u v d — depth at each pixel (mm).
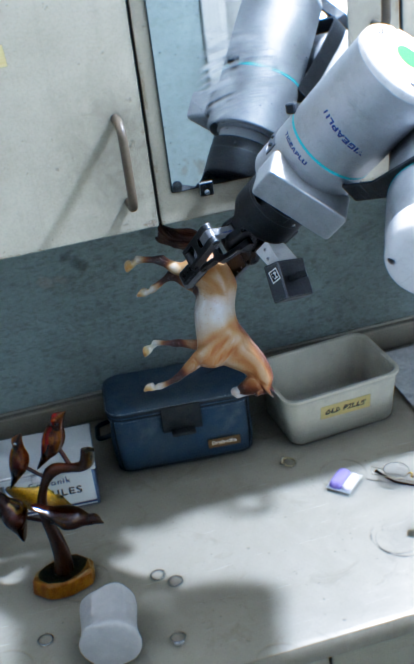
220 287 1161
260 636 1236
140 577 1349
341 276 1694
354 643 1236
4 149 1061
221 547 1381
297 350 1631
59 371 1639
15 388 1632
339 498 1441
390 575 1299
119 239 1557
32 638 1276
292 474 1501
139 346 1656
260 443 1576
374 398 1558
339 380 1679
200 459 1559
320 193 1003
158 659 1223
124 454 1528
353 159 971
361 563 1324
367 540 1360
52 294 1571
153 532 1424
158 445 1528
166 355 1677
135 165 1107
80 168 1092
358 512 1411
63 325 1601
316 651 1224
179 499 1481
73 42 1028
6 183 1079
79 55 1036
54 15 1011
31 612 1316
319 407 1526
